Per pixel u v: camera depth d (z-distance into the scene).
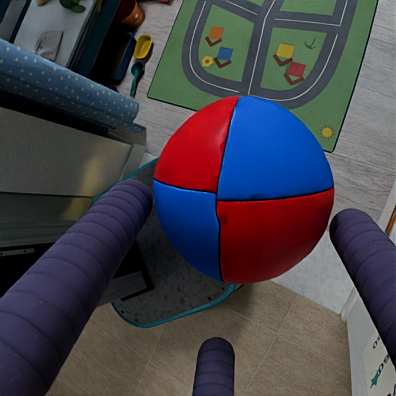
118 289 0.873
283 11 1.132
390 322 0.062
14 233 0.661
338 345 0.994
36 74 0.797
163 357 1.268
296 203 0.087
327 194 0.094
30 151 0.877
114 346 1.374
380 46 0.986
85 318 0.060
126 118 1.201
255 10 1.179
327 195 0.094
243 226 0.087
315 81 1.075
